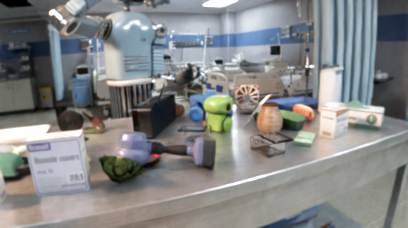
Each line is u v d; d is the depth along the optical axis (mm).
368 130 899
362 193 1997
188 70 1077
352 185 802
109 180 590
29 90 5728
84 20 985
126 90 1316
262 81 3748
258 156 715
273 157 703
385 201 1835
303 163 654
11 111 5676
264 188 607
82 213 453
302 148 759
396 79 3452
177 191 540
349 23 2282
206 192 542
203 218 578
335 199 1955
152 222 527
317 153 714
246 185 582
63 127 944
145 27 1335
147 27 1344
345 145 763
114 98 1379
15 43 5690
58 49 5975
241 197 610
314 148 754
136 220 490
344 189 786
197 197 536
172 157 728
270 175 606
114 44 1249
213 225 594
